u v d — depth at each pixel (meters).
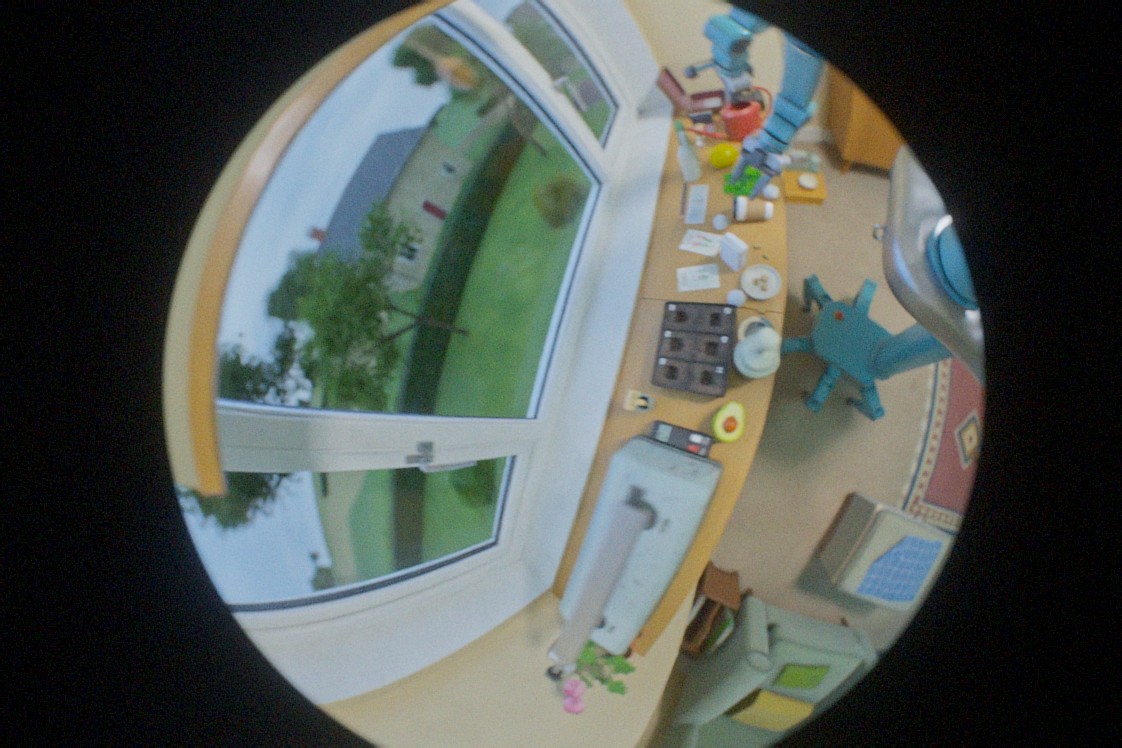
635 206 0.667
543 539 0.722
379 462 0.358
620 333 0.653
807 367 0.880
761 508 0.924
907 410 0.527
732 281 0.500
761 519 0.912
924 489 0.390
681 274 0.580
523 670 0.385
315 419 0.252
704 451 0.456
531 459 0.715
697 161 0.499
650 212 0.633
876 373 0.513
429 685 0.262
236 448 0.145
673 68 0.453
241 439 0.152
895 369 0.411
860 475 0.651
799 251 0.906
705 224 0.547
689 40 0.305
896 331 0.580
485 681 0.325
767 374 0.359
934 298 0.114
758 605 0.669
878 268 0.623
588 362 0.705
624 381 0.651
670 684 0.726
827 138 0.640
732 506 0.445
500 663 0.390
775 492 0.899
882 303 0.626
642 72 0.489
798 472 0.848
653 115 0.653
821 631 0.430
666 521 0.346
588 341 0.714
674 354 0.534
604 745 0.193
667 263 0.609
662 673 0.408
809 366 0.875
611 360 0.660
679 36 0.301
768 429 0.969
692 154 0.476
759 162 0.282
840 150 0.537
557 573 0.691
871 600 0.307
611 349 0.664
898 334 0.393
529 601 0.591
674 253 0.598
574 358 0.738
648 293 0.636
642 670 0.422
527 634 0.506
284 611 0.166
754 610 0.643
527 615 0.577
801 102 0.129
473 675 0.332
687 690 0.574
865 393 0.570
